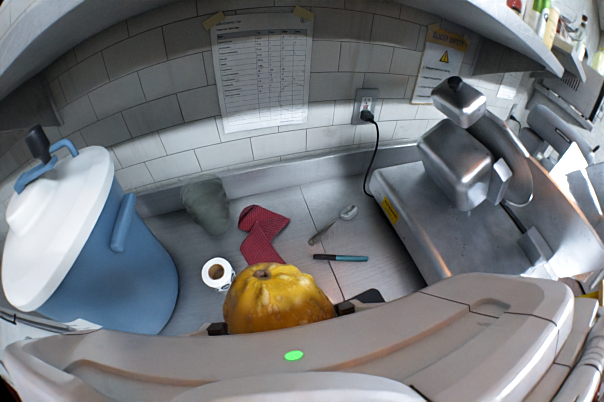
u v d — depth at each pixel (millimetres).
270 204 628
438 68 534
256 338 65
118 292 222
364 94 540
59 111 234
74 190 171
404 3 349
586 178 256
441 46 477
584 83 379
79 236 149
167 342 56
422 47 474
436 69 535
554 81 589
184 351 51
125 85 306
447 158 428
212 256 497
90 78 245
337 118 578
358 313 78
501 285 57
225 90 417
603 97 314
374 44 443
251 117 489
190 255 490
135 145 411
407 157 768
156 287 327
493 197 440
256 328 88
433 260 412
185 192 549
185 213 581
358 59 464
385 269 502
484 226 466
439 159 443
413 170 603
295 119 535
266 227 560
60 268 115
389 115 626
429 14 399
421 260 448
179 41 303
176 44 304
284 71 433
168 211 571
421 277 485
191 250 500
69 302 129
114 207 238
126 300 239
